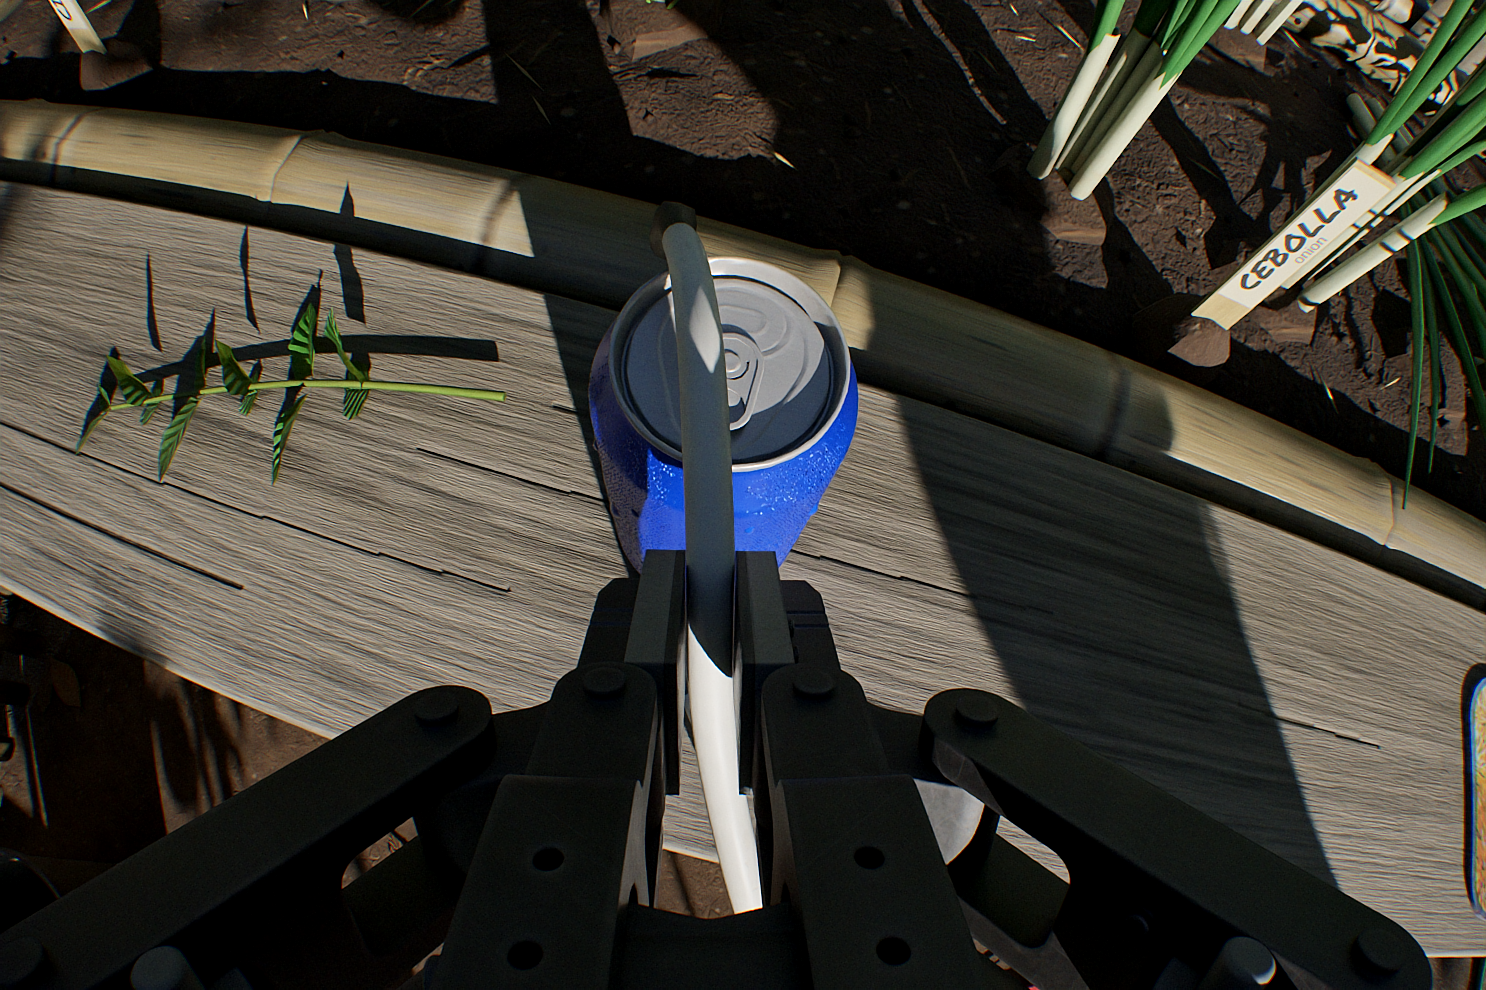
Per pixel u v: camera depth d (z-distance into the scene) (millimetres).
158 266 273
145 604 233
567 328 292
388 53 376
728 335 167
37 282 260
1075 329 387
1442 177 530
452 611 253
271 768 891
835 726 79
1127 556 300
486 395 267
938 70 420
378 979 65
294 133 318
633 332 164
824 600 275
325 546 252
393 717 74
